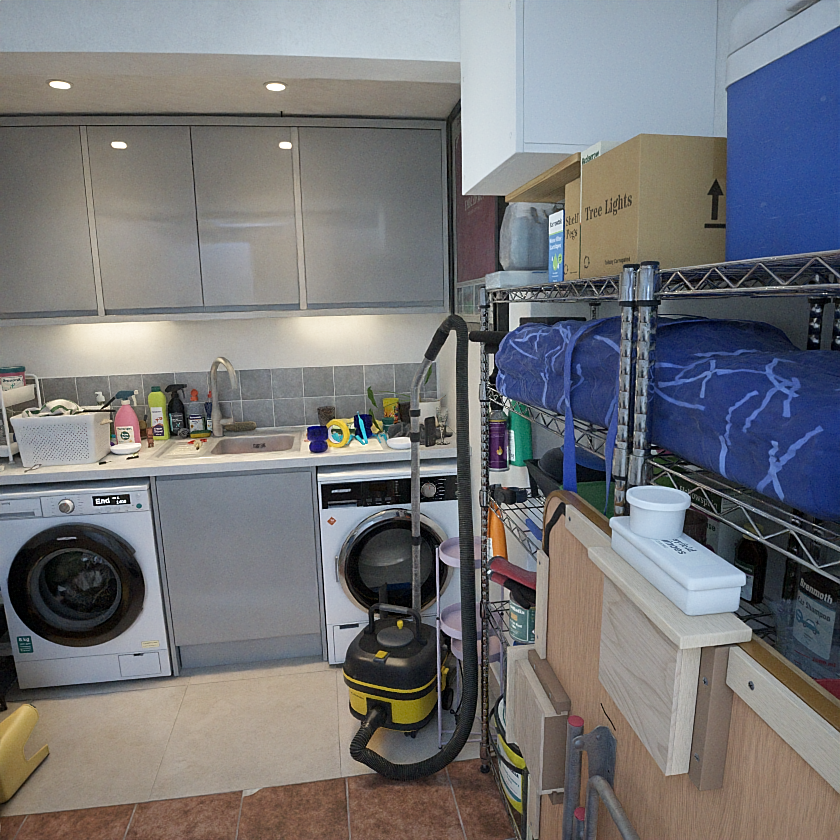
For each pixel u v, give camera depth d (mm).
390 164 2458
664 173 854
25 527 2198
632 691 682
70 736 2064
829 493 547
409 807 1750
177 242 2377
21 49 1352
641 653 658
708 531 1079
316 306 2527
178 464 2259
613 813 739
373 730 1899
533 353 1212
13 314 2335
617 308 1658
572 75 1138
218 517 2334
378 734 2067
